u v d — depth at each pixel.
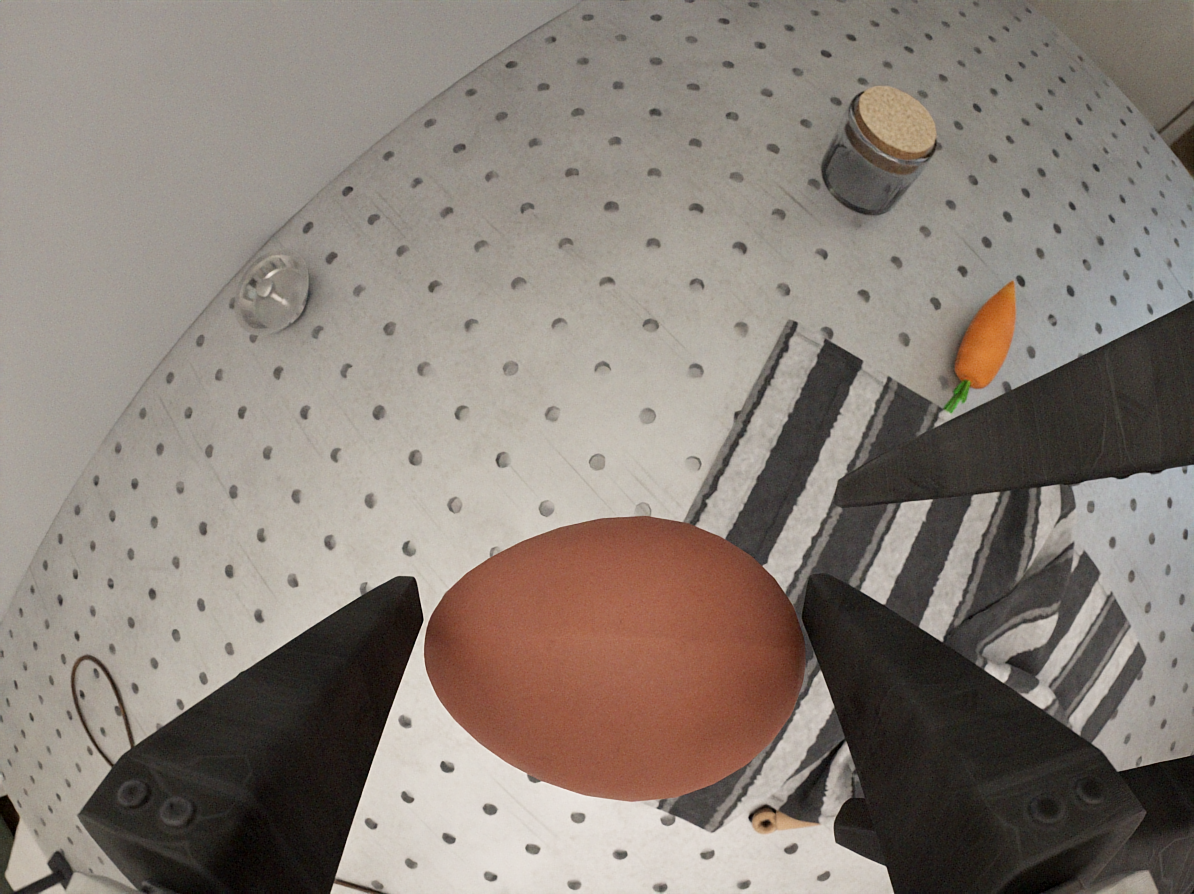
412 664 0.435
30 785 0.428
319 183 0.488
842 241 0.464
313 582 0.448
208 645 0.445
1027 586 0.394
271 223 0.479
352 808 0.073
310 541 0.452
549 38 0.513
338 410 0.466
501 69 0.506
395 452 0.458
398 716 0.430
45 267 0.294
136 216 0.344
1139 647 0.393
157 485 0.468
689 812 0.405
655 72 0.497
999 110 0.478
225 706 0.064
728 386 0.452
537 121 0.494
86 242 0.316
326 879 0.060
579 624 0.093
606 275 0.469
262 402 0.471
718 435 0.447
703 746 0.089
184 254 0.417
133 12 0.211
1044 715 0.057
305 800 0.060
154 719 0.437
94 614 0.460
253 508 0.459
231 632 0.445
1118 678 0.391
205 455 0.468
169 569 0.456
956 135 0.475
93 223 0.310
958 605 0.405
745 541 0.434
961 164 0.470
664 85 0.494
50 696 0.444
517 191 0.484
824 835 0.398
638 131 0.487
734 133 0.483
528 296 0.470
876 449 0.437
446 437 0.458
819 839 0.397
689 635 0.091
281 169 0.437
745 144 0.481
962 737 0.057
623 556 0.101
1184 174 0.460
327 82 0.396
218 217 0.420
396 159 0.497
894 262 0.470
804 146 0.478
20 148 0.210
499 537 0.445
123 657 0.447
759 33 0.500
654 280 0.466
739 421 0.446
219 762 0.053
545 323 0.466
